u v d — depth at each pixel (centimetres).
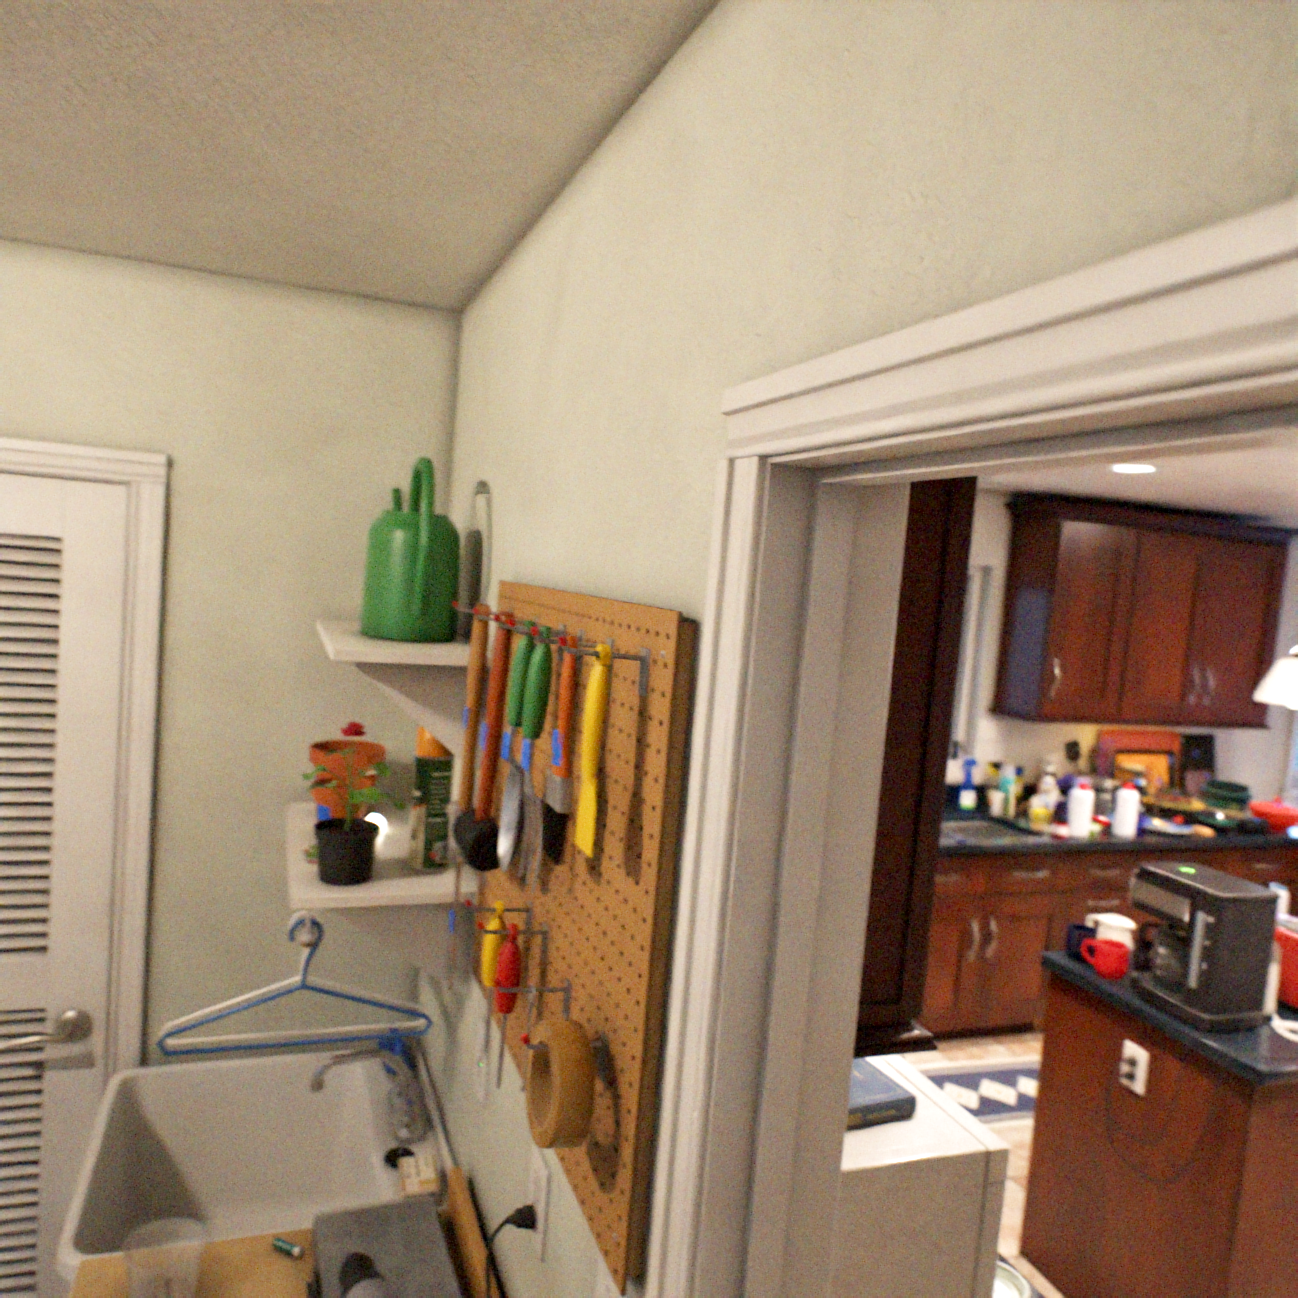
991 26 53.5
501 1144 142.8
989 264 52.7
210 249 177.8
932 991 416.7
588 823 90.3
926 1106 140.2
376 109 115.8
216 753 202.6
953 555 118.8
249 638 202.5
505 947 116.3
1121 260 42.3
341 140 125.4
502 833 121.1
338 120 119.6
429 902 157.5
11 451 184.7
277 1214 206.4
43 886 194.9
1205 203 40.4
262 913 208.6
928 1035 122.2
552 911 116.3
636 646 94.1
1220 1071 233.6
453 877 165.6
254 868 207.2
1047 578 459.0
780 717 77.4
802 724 76.8
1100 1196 269.1
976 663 489.8
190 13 97.7
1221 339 38.7
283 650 204.9
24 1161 200.2
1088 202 46.4
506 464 161.7
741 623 76.3
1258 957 245.4
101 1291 138.1
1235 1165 233.0
